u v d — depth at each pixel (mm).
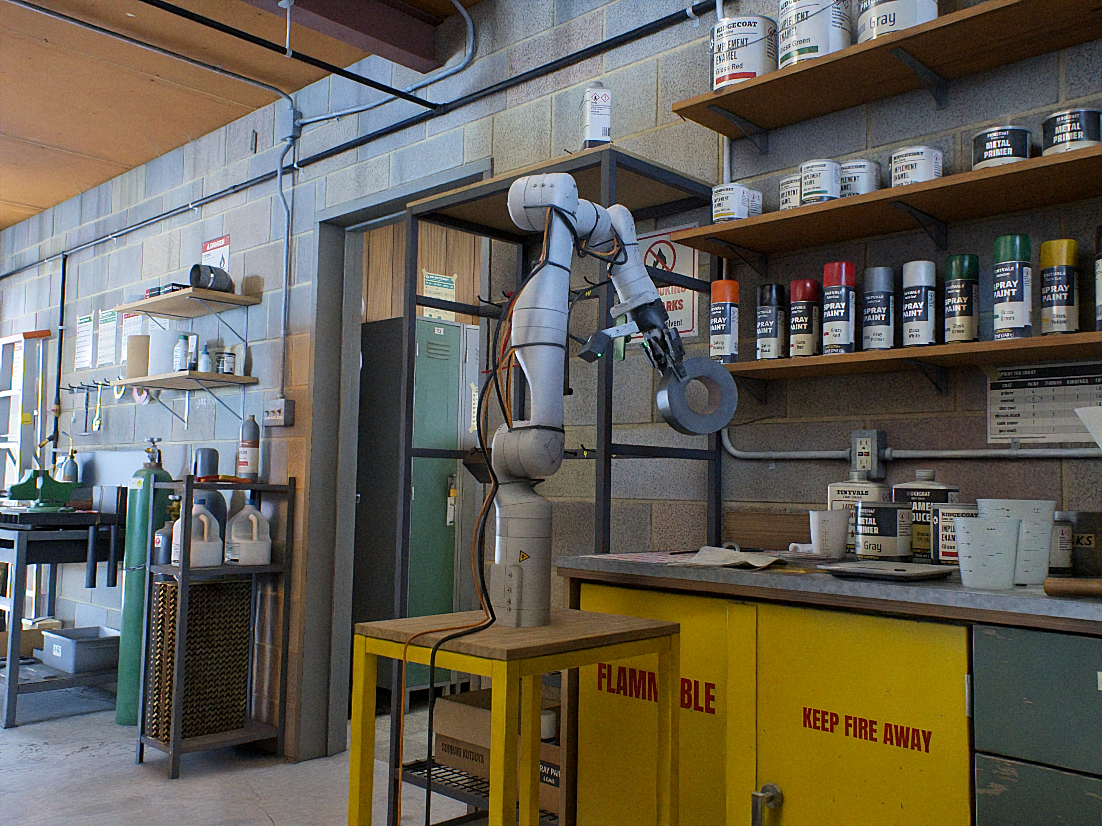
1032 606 1399
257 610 4033
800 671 1680
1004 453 2023
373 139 3670
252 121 4308
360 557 4825
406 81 3550
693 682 1829
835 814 1622
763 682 1728
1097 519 1838
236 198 4366
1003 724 1429
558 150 2995
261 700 3966
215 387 4396
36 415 5880
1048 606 1385
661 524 2637
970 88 2139
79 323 5512
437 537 4709
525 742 1853
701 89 2636
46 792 3359
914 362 2031
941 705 1514
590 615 1747
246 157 4332
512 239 3007
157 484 3748
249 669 4034
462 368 4856
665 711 1652
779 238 2301
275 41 3619
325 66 3036
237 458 4231
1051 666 1389
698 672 1823
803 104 2311
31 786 3422
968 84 2143
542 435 1598
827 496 2308
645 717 1901
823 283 2152
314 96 3971
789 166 2435
